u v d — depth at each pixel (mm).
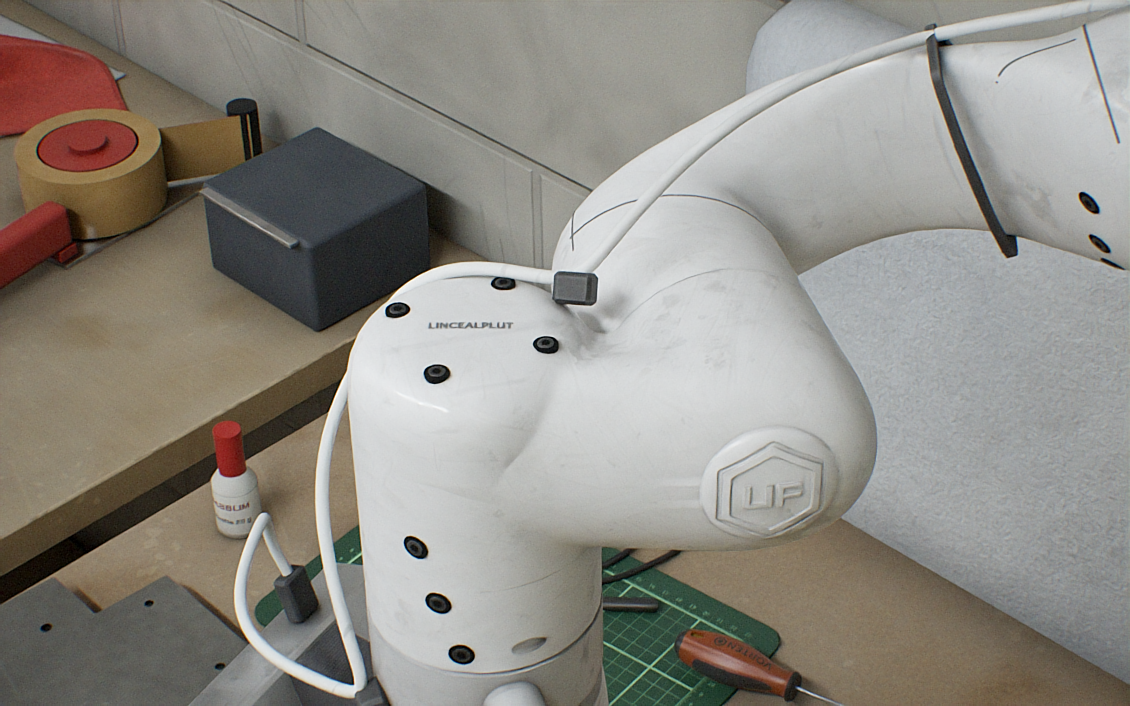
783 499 641
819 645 1303
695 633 1277
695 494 641
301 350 1542
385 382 634
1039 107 660
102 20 1883
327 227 1530
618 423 631
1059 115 654
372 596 689
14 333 1562
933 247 1232
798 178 722
